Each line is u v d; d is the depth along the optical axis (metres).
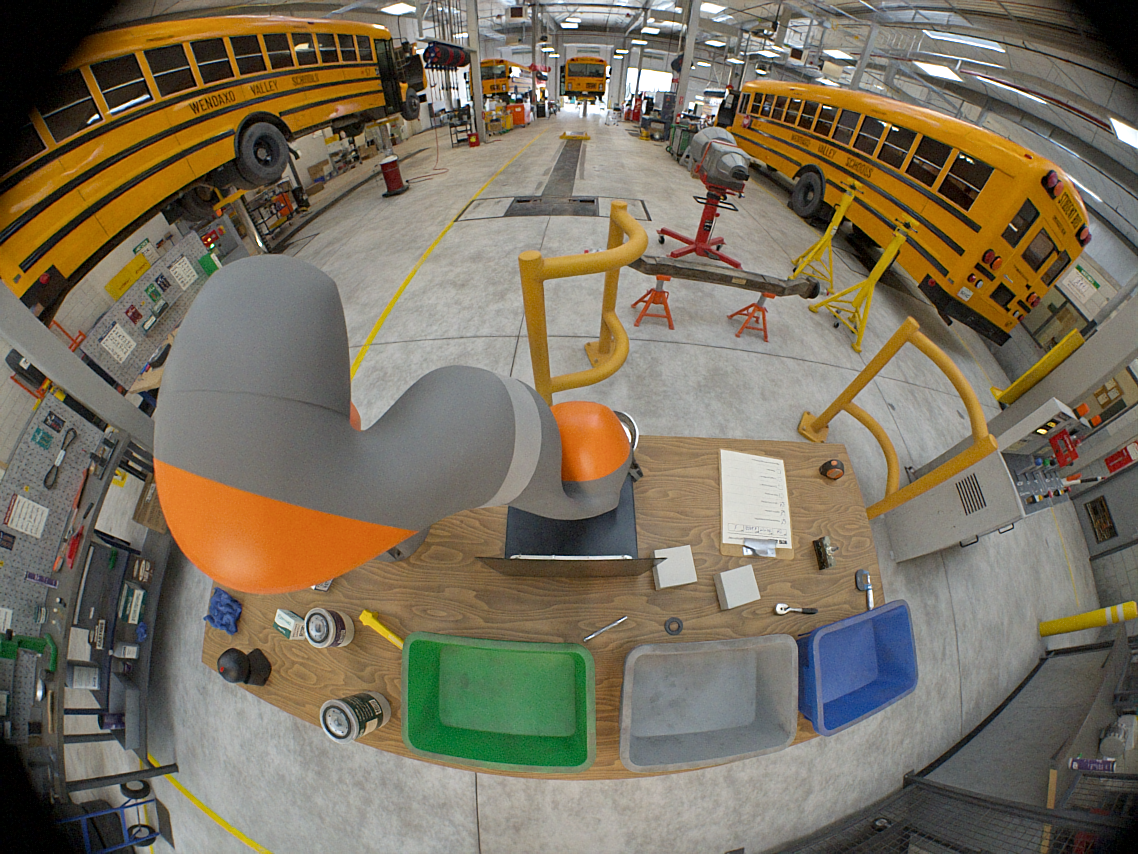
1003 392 0.924
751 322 2.529
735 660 0.622
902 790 0.731
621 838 0.820
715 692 0.585
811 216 4.478
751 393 2.106
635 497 0.824
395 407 0.228
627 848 0.787
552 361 2.141
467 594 0.682
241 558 0.098
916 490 1.134
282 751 0.792
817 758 0.972
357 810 0.731
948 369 0.995
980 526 0.924
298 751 0.824
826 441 1.949
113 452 0.625
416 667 0.506
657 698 0.581
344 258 3.070
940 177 1.635
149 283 0.841
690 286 2.729
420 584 0.682
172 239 2.703
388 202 4.198
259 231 3.085
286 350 0.114
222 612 0.515
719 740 0.487
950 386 2.537
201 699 0.759
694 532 0.783
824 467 0.863
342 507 0.148
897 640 0.544
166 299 1.048
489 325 2.312
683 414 1.977
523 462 0.274
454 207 3.737
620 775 0.489
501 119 7.880
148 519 0.917
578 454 0.401
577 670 0.589
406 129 10.201
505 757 0.428
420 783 0.895
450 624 0.643
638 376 2.110
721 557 0.752
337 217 4.105
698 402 2.032
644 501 0.819
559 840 0.806
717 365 2.215
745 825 0.817
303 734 0.887
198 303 0.079
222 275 0.088
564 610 0.680
